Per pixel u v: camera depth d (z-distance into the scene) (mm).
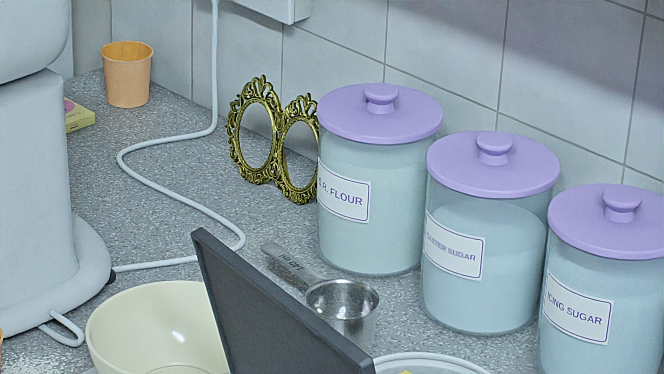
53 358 1436
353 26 1678
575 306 1373
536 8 1497
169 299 1394
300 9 1704
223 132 1847
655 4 1401
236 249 1610
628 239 1347
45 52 1366
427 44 1611
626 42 1436
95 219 1658
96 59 2041
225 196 1713
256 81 1703
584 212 1385
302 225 1665
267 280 1084
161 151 1799
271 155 1712
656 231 1361
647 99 1440
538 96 1529
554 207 1392
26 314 1449
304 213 1687
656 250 1335
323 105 1554
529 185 1426
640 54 1429
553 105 1520
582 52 1475
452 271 1468
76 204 1684
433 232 1473
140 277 1562
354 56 1692
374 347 1472
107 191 1712
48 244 1460
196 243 1145
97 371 1390
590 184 1432
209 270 1153
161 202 1696
